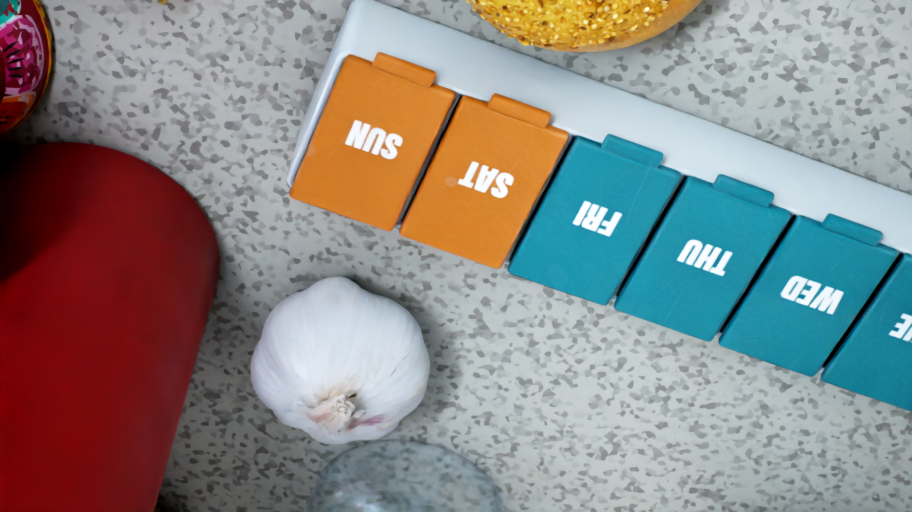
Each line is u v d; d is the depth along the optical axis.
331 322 0.600
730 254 0.566
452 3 0.560
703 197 0.555
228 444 0.680
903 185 0.583
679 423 0.651
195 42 0.577
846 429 0.645
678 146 0.561
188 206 0.608
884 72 0.559
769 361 0.590
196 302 0.598
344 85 0.544
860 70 0.559
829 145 0.577
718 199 0.555
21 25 0.569
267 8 0.567
